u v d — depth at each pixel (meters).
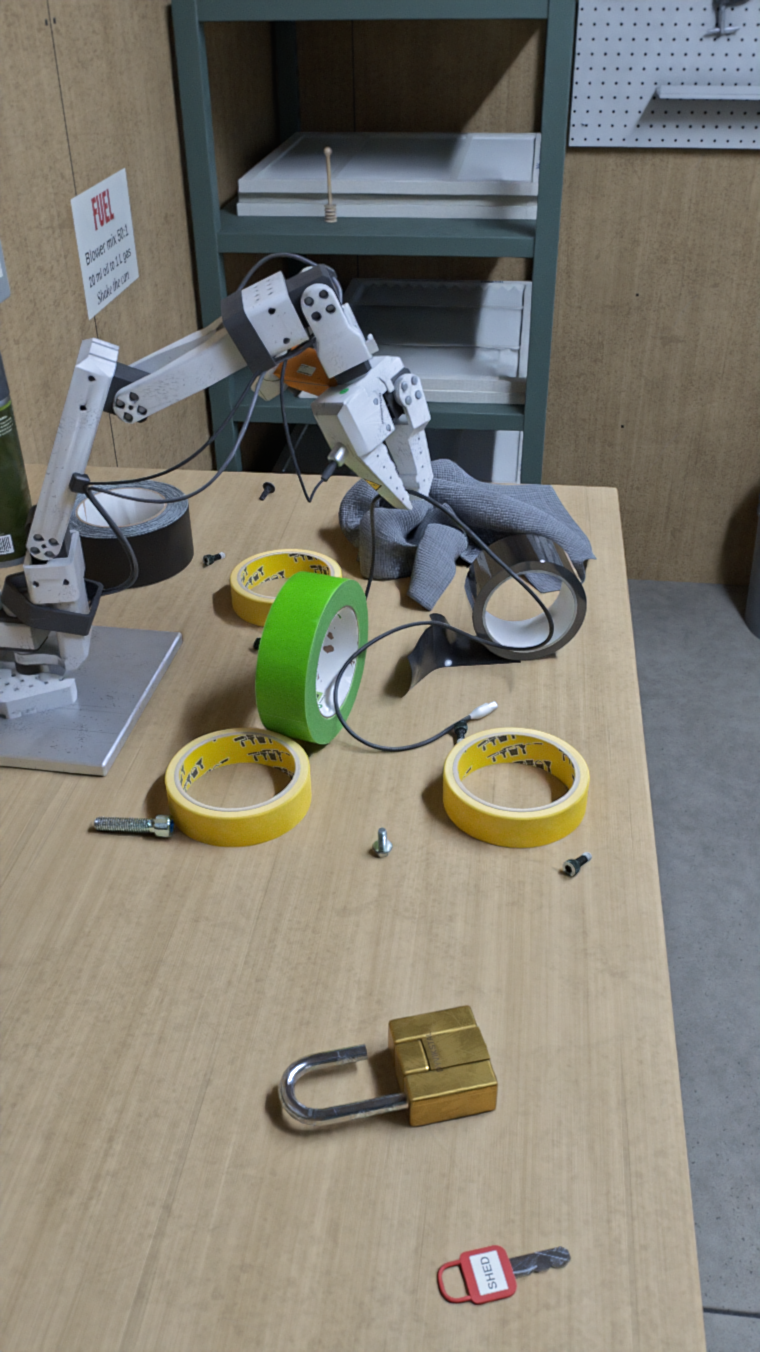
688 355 2.464
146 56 1.513
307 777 0.722
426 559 0.946
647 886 0.670
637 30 2.103
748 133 2.177
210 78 1.812
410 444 0.766
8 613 0.794
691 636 2.571
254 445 2.280
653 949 0.629
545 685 0.845
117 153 1.433
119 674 0.846
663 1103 0.547
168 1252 0.489
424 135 2.152
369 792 0.745
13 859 0.697
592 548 1.025
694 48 2.107
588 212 2.324
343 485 1.146
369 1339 0.457
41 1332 0.461
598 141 2.222
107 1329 0.462
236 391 1.949
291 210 1.821
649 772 2.169
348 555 1.021
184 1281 0.478
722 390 2.497
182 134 1.689
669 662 2.484
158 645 0.879
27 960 0.629
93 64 1.336
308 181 1.783
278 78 2.218
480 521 0.999
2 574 1.002
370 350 0.704
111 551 0.954
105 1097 0.555
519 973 0.616
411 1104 0.528
